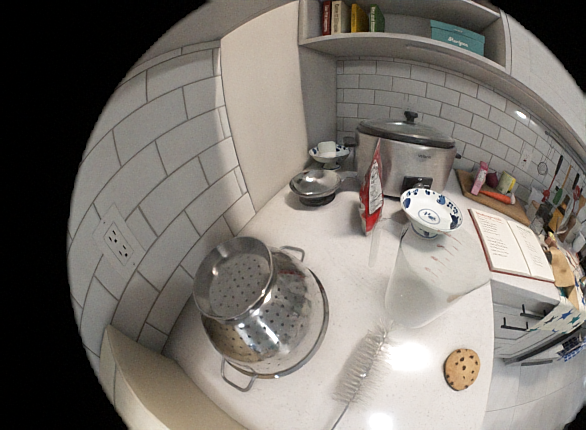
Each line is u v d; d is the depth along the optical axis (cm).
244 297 18.6
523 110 31.8
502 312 44.0
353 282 32.7
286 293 21.0
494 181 55.4
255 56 20.2
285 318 19.8
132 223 12.4
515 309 40.4
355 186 54.6
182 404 8.7
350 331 26.7
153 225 17.1
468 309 28.3
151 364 9.8
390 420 17.1
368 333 24.1
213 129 22.9
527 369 70.9
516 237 40.6
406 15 21.0
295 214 45.3
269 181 47.6
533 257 34.6
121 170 7.2
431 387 20.0
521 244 38.4
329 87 55.9
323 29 26.5
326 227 42.1
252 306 16.5
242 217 40.6
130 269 12.5
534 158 43.9
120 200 8.8
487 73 23.2
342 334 26.4
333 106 66.0
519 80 13.7
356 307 29.5
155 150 12.8
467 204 51.7
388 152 39.5
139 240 14.5
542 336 46.5
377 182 33.3
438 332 26.0
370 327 27.2
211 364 20.3
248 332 17.1
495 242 38.3
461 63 25.9
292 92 39.4
